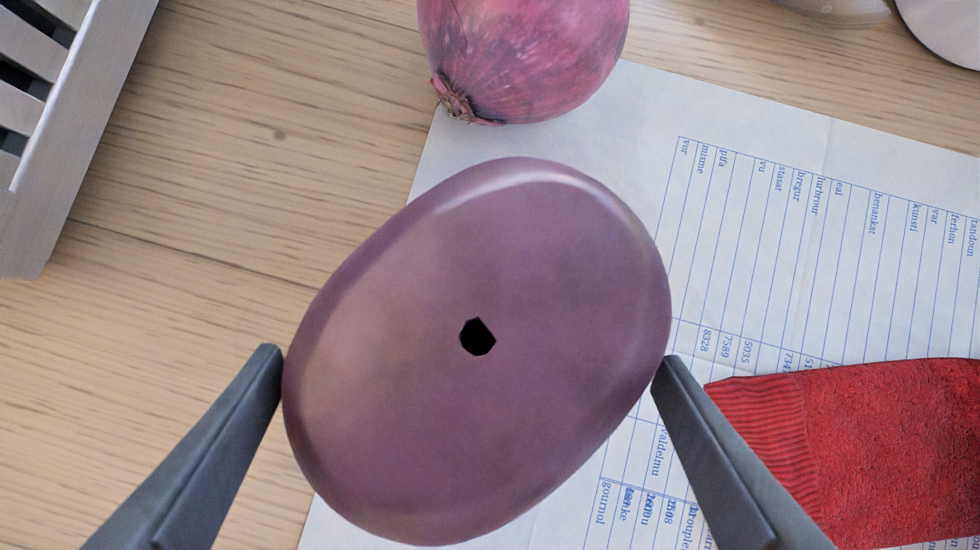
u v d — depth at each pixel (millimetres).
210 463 65
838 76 191
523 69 128
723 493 71
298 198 176
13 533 157
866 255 180
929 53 194
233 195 176
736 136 185
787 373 168
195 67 182
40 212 150
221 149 178
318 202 176
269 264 172
